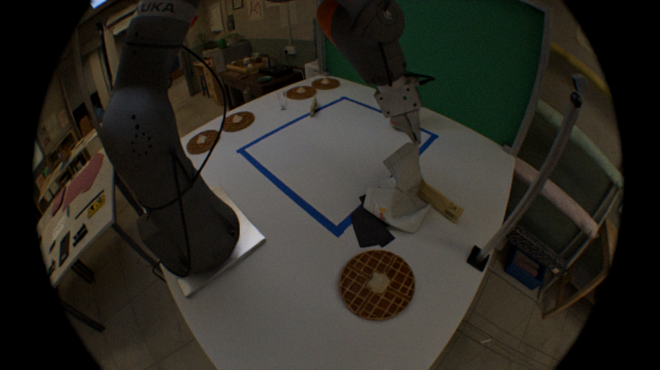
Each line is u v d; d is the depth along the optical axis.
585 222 0.588
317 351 0.363
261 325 0.403
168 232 0.398
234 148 0.866
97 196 0.877
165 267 0.442
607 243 0.368
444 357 0.890
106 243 1.414
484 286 1.190
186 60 3.434
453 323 0.374
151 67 0.271
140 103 0.240
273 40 2.289
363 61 0.360
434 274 0.474
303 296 0.457
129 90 0.236
